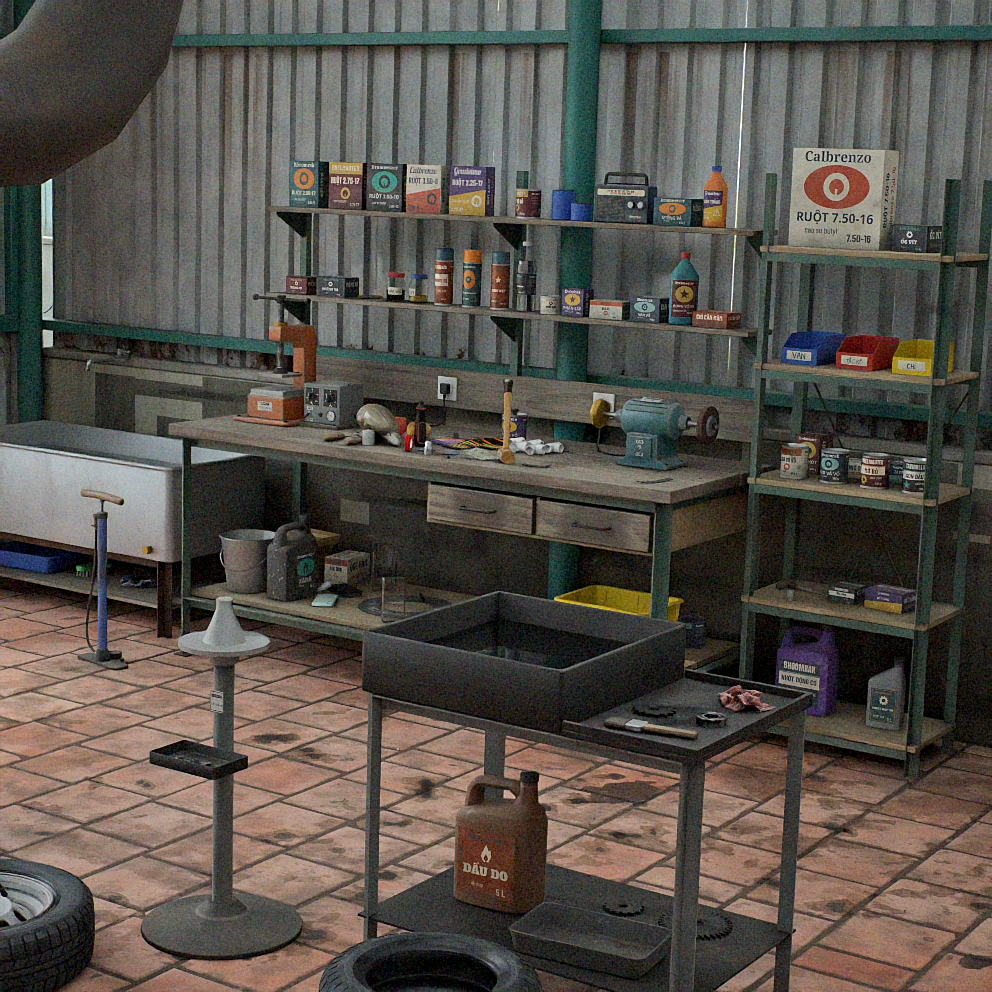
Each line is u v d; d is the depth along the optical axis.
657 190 6.736
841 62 6.281
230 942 4.421
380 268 7.421
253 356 7.833
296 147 7.597
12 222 8.199
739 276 6.583
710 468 6.253
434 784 5.663
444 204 6.810
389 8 7.246
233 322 7.870
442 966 3.881
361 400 6.964
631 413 6.236
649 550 5.879
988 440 6.186
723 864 5.086
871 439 6.321
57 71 0.436
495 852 4.156
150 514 7.181
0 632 7.275
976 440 6.187
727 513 6.257
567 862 5.063
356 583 7.199
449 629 4.292
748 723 3.804
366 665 4.037
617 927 4.032
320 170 7.067
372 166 6.933
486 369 7.117
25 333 8.295
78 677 6.698
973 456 5.946
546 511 6.062
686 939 3.721
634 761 3.735
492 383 6.916
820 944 4.583
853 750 6.137
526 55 6.941
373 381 7.213
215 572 7.994
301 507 7.486
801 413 6.250
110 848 5.059
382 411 6.573
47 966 4.133
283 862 5.000
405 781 5.682
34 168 0.439
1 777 5.601
